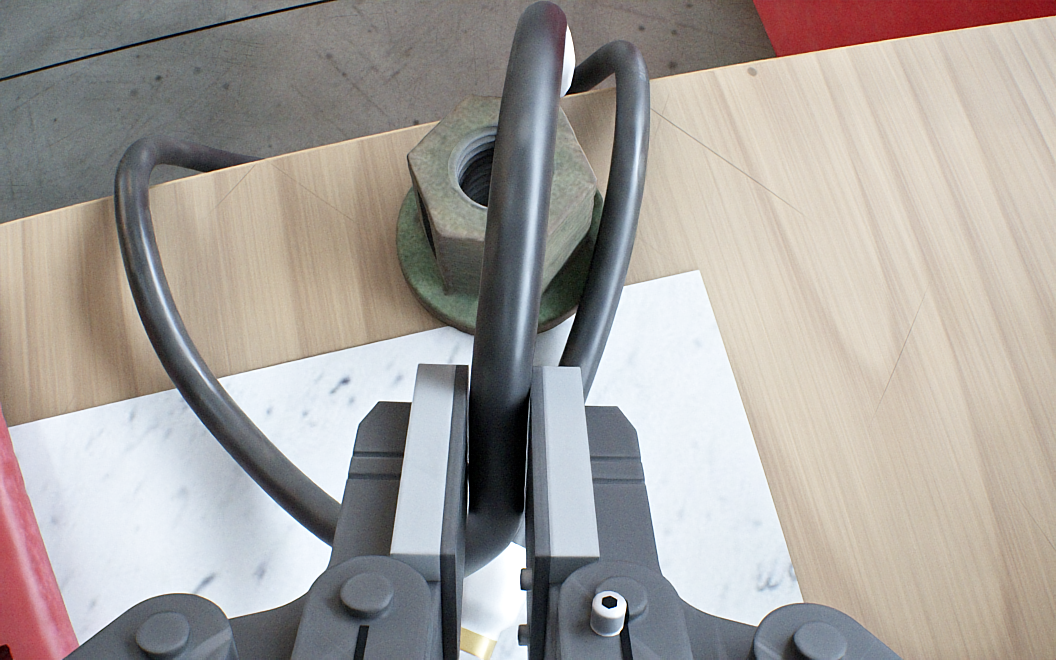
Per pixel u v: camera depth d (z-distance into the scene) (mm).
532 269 115
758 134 217
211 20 1287
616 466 113
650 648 84
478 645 167
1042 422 196
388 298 201
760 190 212
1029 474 192
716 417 194
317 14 1294
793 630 86
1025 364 201
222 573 180
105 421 189
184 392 183
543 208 116
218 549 182
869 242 209
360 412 192
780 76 222
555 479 104
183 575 180
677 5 1316
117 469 186
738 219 209
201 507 184
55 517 182
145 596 178
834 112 220
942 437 195
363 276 202
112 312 198
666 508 187
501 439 119
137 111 1236
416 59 1272
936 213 212
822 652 82
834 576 185
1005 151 218
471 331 195
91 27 1281
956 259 208
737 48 1295
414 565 95
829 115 219
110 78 1253
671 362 197
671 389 195
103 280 200
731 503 188
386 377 194
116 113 1235
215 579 180
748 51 1294
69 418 189
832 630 84
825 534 187
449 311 194
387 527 102
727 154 215
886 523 188
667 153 214
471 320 193
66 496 184
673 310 201
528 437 123
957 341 202
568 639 84
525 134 116
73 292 199
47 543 181
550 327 197
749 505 188
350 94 1252
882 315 203
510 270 114
